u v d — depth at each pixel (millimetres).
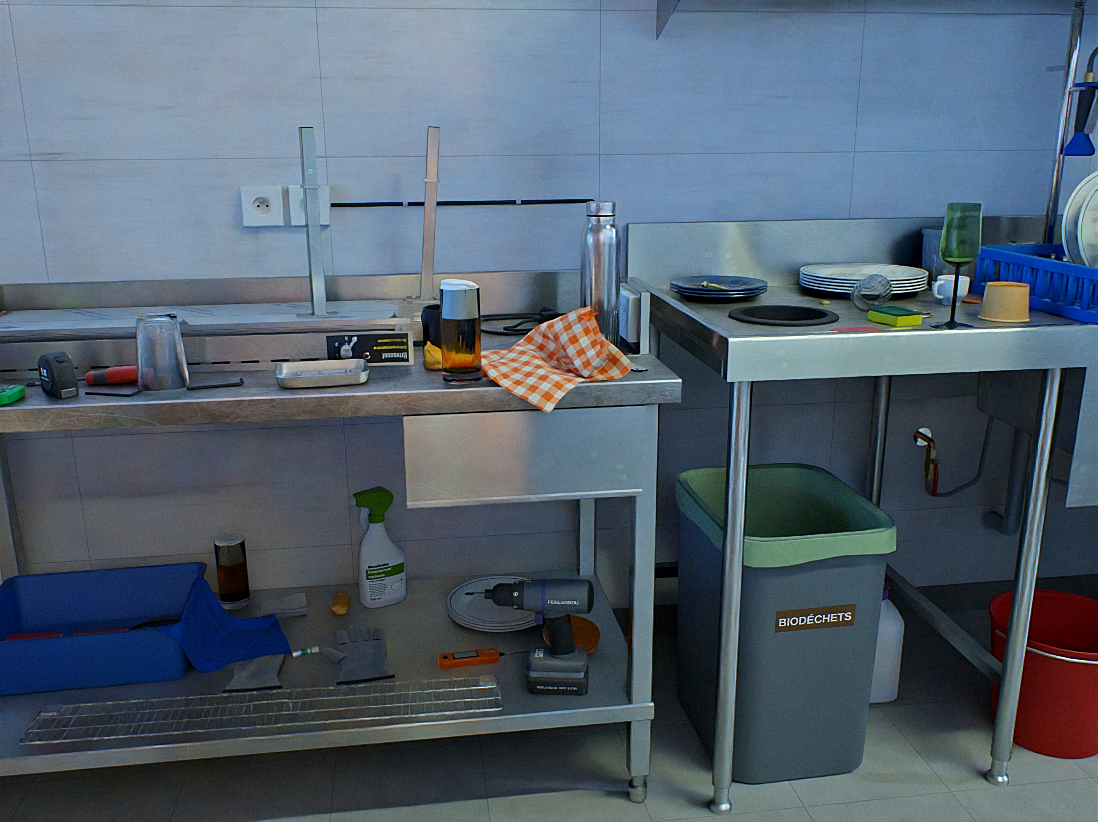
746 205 2265
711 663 1969
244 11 2010
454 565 2410
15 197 2046
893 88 2238
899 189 2305
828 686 1901
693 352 1741
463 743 2082
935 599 2620
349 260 2175
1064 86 2191
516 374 1611
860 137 2258
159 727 1766
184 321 1858
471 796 1914
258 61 2039
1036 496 1767
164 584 2155
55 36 1975
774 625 1840
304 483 2300
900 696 2244
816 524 2168
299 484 2299
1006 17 2229
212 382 1629
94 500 2243
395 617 2165
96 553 2277
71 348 1658
